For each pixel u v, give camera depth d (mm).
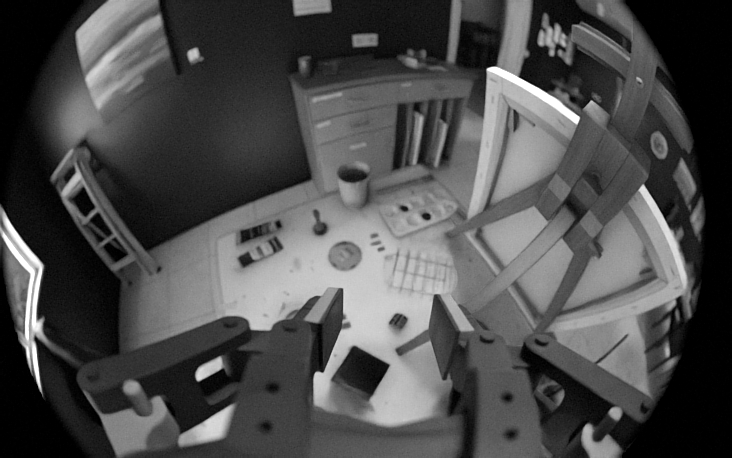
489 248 434
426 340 327
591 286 164
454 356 61
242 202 1667
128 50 429
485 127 229
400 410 337
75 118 407
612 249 117
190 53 712
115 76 476
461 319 68
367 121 1144
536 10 935
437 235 578
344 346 427
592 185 90
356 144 1257
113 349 821
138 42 441
